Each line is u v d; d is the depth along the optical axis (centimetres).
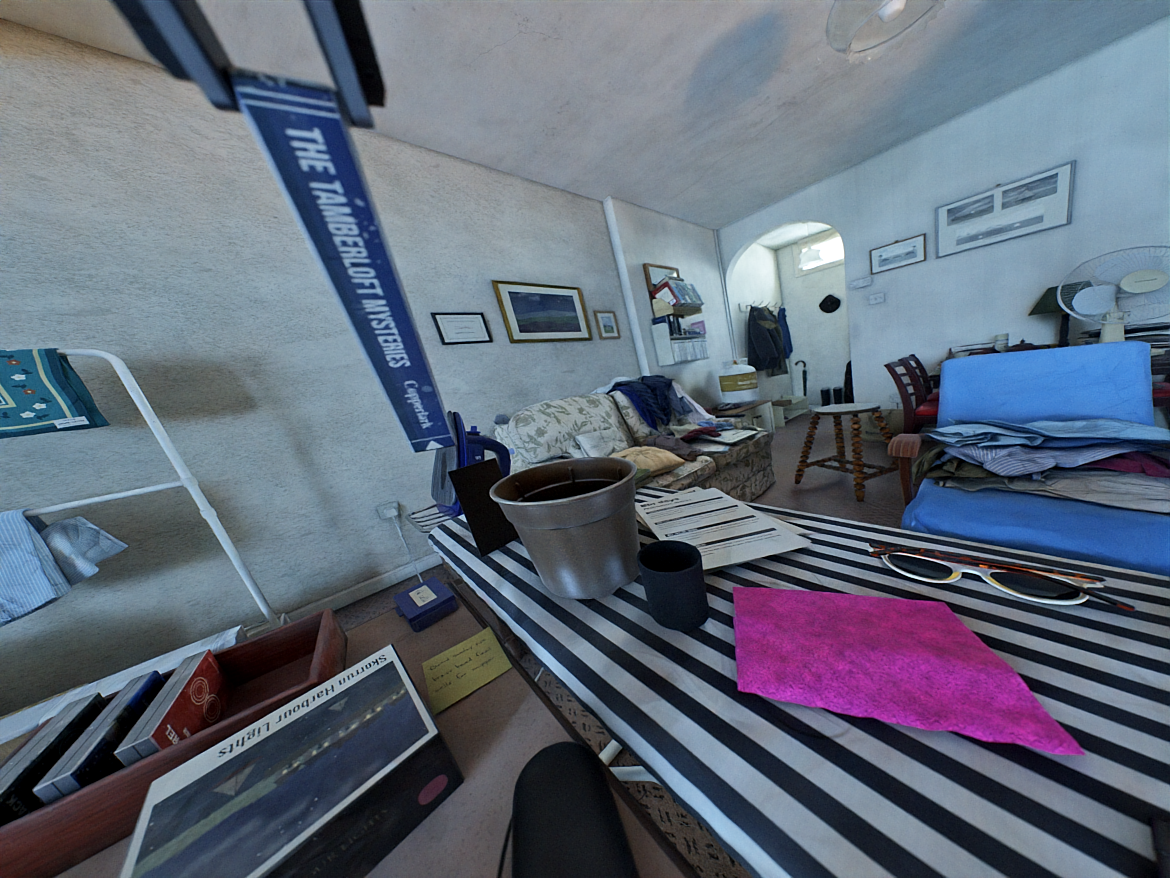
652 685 23.7
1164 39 151.3
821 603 28.4
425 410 18.1
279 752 22.3
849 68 152.5
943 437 118.0
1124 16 146.4
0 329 93.5
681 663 25.1
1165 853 13.1
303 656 37.4
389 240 153.3
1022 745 17.4
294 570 134.2
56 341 99.2
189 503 116.3
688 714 21.3
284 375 131.3
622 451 159.0
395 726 23.0
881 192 231.0
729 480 170.5
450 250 170.5
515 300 192.9
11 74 93.9
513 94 140.3
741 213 289.3
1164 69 153.4
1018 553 31.4
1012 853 13.9
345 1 8.4
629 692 23.4
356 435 146.6
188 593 116.5
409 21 108.1
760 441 186.7
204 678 30.8
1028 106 180.7
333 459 141.6
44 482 98.3
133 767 23.0
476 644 35.9
